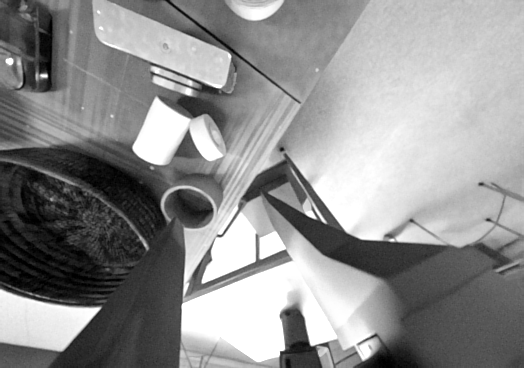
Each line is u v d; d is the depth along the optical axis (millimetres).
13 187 245
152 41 132
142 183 256
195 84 161
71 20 171
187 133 226
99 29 127
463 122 956
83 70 190
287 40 186
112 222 282
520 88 887
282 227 82
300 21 179
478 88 879
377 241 51
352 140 977
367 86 854
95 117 213
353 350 1680
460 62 823
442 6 726
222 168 251
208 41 183
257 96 209
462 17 746
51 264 292
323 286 63
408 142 996
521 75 860
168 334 62
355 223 1265
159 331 58
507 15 749
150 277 59
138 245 309
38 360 453
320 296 70
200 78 145
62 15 169
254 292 345
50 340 412
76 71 191
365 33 757
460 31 768
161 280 65
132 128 220
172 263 74
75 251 309
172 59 138
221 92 206
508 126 977
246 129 227
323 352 1804
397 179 1107
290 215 75
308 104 880
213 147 184
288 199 769
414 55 802
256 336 431
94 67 190
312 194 451
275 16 176
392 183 1119
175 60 138
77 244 301
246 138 232
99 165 212
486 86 876
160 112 174
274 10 147
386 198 1172
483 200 1215
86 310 361
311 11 176
